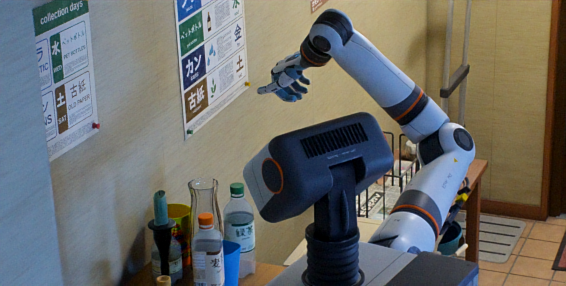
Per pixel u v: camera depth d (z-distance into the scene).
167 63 2.766
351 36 2.257
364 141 1.774
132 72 2.622
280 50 3.374
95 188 2.537
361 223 3.466
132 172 2.675
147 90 2.694
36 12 2.262
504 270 4.445
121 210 2.650
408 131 2.287
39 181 1.077
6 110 1.018
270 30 3.292
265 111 3.327
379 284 1.825
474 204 4.311
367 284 1.826
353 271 1.819
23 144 1.047
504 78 4.663
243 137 3.210
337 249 1.788
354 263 1.817
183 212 2.780
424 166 2.247
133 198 2.694
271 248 3.489
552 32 4.521
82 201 2.495
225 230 2.676
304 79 2.424
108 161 2.573
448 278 1.742
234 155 3.171
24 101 1.041
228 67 3.067
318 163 1.727
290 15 3.411
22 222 1.060
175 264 2.675
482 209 4.888
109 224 2.609
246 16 3.136
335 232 1.781
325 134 1.750
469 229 4.354
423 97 2.277
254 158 1.775
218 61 3.009
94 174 2.527
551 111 4.632
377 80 2.248
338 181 1.761
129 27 2.588
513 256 4.543
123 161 2.632
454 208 2.221
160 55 2.730
